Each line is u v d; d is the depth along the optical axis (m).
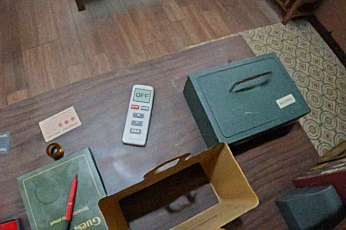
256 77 0.433
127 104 0.513
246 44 0.630
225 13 1.815
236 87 0.462
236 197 0.356
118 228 0.316
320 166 0.464
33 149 0.447
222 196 0.422
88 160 0.432
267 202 0.457
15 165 0.429
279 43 1.750
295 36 1.812
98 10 1.679
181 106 0.526
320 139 1.435
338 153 1.178
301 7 1.817
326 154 1.350
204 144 0.494
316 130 1.459
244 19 1.813
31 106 0.485
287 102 0.461
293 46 1.758
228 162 0.329
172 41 1.625
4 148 0.439
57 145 0.437
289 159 0.502
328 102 1.570
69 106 0.495
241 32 1.744
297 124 0.542
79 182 0.413
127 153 0.467
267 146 0.509
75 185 0.402
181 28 1.688
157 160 0.468
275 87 0.473
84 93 0.512
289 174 0.487
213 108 0.436
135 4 1.745
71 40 1.536
